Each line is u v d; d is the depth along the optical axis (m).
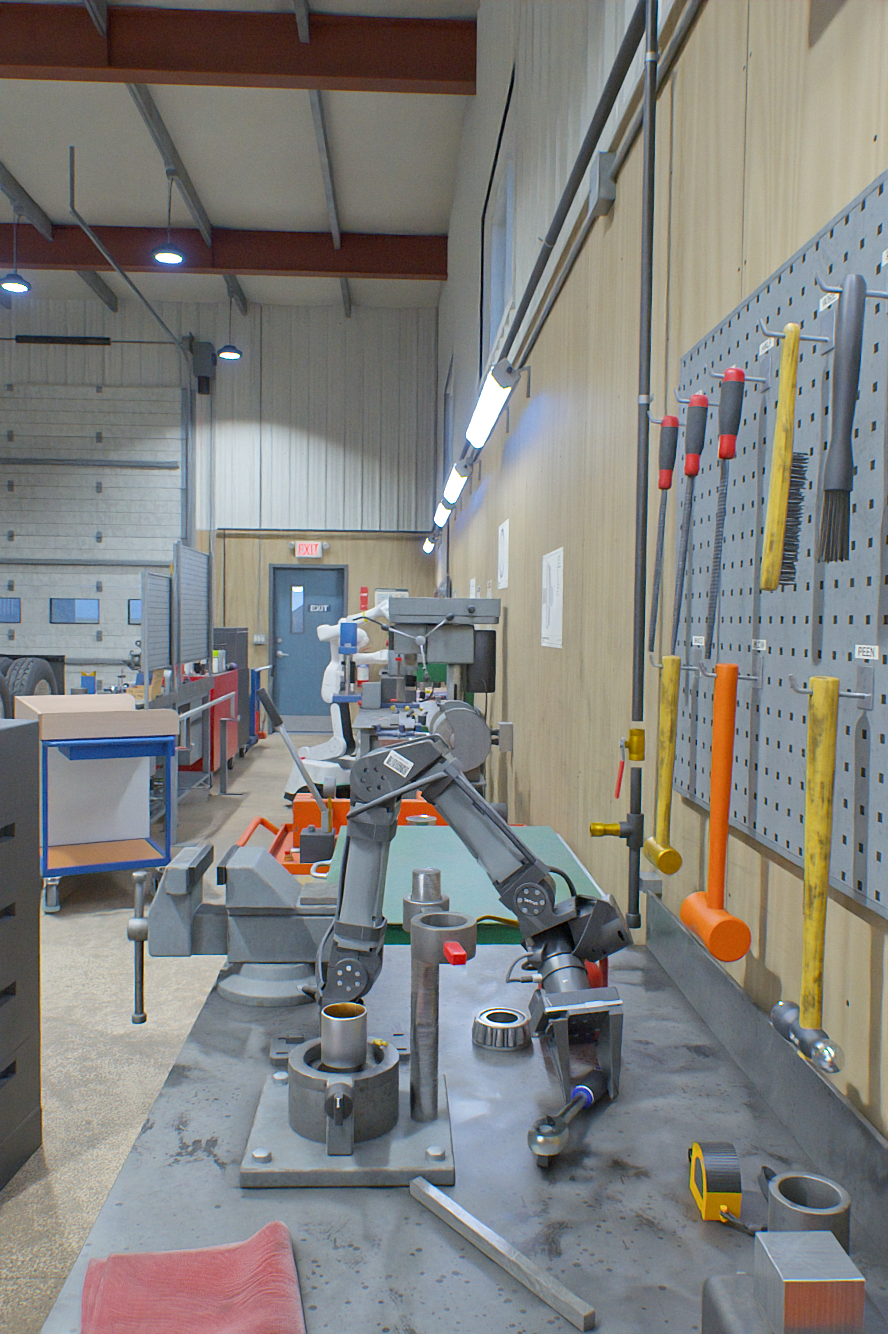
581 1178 1.074
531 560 3.732
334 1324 0.847
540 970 1.304
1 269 11.784
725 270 1.543
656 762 1.919
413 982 1.147
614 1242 0.964
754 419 1.353
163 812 6.903
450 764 1.310
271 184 9.354
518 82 4.374
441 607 4.505
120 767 5.763
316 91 7.428
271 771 9.986
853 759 1.050
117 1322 0.834
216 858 6.345
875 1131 0.978
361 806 1.333
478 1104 1.236
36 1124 2.850
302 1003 1.549
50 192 9.649
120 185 9.438
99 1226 0.979
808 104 1.235
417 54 6.834
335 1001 1.342
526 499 3.895
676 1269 0.925
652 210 1.836
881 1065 1.025
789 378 1.113
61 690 11.197
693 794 1.611
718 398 1.506
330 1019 1.133
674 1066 1.349
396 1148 1.092
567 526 2.951
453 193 9.596
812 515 1.160
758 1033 1.280
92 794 5.699
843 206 1.134
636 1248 0.955
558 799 3.061
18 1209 2.569
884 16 1.042
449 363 9.861
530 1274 0.893
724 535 1.472
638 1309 0.870
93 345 12.883
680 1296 0.888
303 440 13.052
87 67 6.667
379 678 13.207
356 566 13.132
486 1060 1.360
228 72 6.707
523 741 3.909
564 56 3.146
